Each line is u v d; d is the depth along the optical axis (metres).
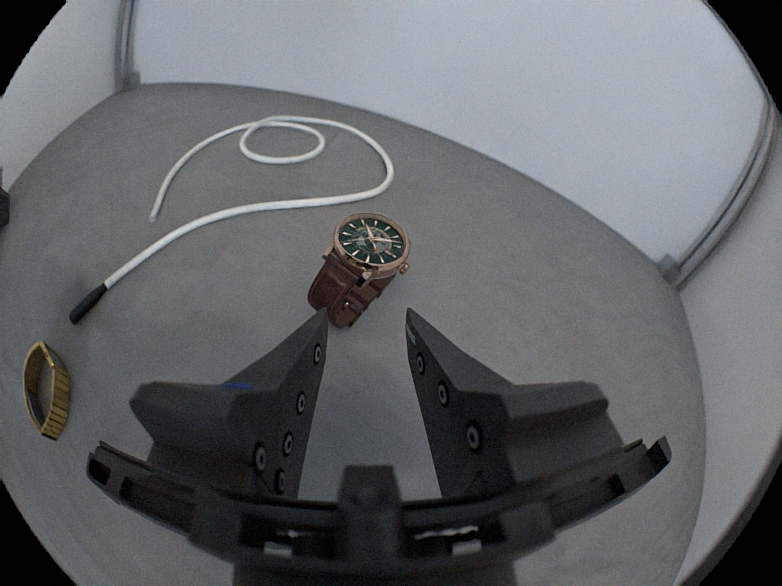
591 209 0.403
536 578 0.106
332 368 0.173
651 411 0.208
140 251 0.179
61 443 0.076
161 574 0.061
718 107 0.137
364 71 0.352
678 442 0.189
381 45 0.315
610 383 0.216
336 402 0.162
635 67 0.202
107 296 0.150
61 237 0.155
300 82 0.382
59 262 0.143
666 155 0.270
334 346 0.182
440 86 0.345
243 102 0.352
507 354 0.209
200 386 0.055
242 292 0.186
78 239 0.162
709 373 0.250
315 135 0.315
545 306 0.249
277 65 0.362
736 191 0.198
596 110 0.285
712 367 0.247
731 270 0.239
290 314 0.187
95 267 0.157
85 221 0.174
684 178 0.274
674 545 0.093
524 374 0.202
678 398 0.229
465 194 0.318
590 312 0.263
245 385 0.069
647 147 0.281
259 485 0.053
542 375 0.205
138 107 0.315
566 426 0.050
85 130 0.259
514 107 0.334
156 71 0.367
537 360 0.212
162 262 0.180
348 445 0.149
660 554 0.093
